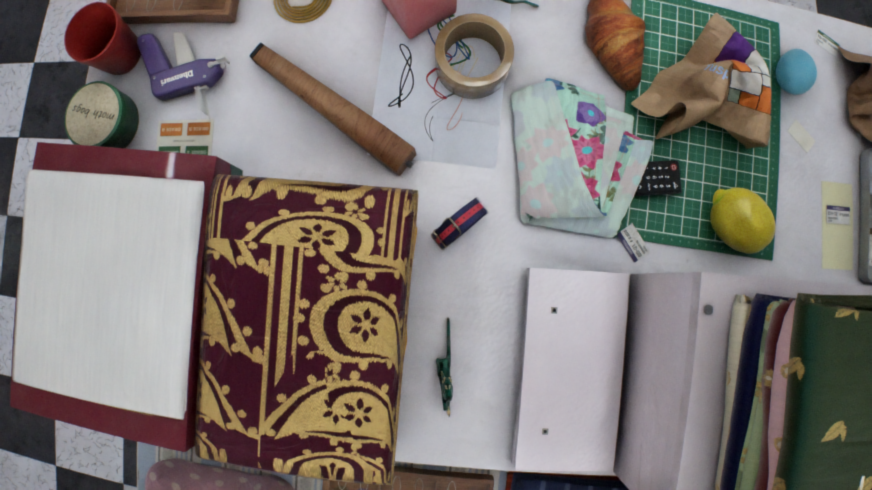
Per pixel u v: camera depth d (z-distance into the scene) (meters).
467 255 0.687
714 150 0.690
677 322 0.525
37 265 0.568
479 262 0.686
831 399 0.342
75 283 0.565
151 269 0.566
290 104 0.703
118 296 0.564
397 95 0.702
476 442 0.671
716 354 0.478
